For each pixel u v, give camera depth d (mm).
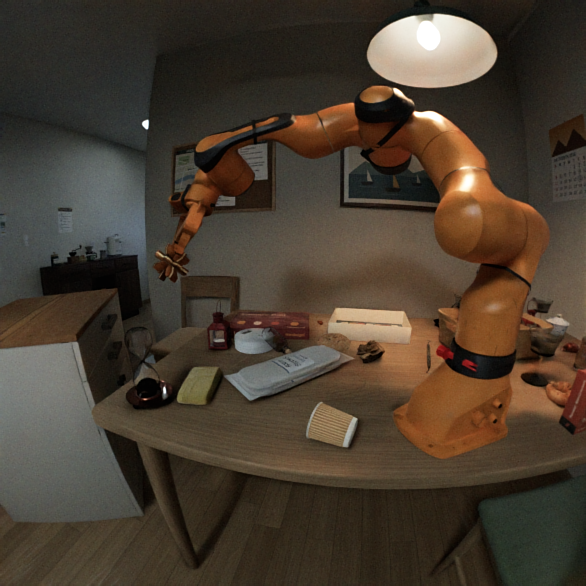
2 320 654
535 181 1178
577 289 897
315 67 1340
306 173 1503
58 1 575
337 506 900
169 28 1171
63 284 2222
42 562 398
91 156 2690
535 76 913
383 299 1578
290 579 591
